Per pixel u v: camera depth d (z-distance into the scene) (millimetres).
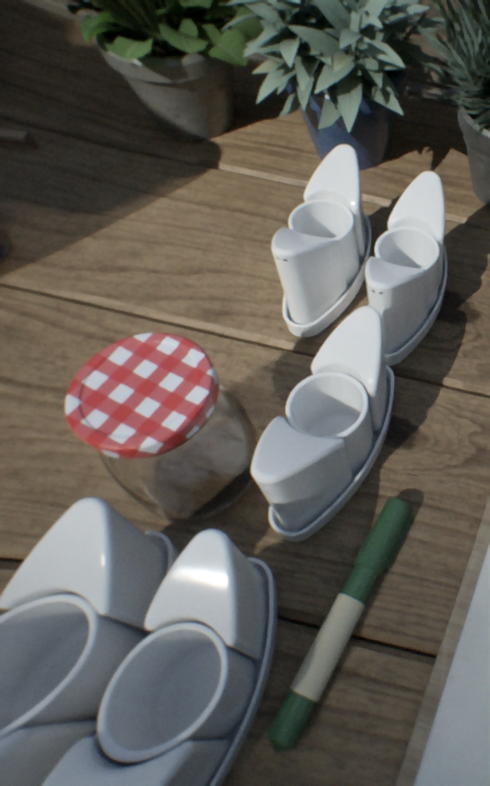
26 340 394
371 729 287
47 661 284
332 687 296
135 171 502
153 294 427
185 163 514
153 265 443
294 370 403
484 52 411
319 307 408
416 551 340
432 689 297
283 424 304
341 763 278
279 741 269
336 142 499
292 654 302
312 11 422
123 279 433
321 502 325
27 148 502
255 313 427
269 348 412
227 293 435
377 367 328
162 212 477
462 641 311
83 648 288
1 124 514
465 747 283
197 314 421
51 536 251
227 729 267
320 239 380
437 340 431
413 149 559
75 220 461
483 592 326
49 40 593
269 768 275
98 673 253
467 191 532
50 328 401
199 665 287
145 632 294
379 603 322
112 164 504
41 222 456
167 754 223
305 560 331
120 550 260
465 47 405
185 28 459
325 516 331
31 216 459
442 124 588
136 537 279
